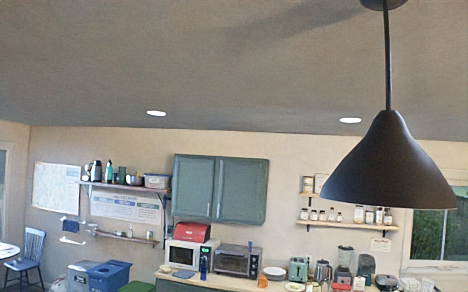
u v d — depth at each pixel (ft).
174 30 2.891
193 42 3.174
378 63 3.338
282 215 9.947
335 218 9.582
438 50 2.765
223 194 9.355
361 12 2.289
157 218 10.841
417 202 1.411
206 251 9.006
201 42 3.165
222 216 9.276
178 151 10.893
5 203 11.208
